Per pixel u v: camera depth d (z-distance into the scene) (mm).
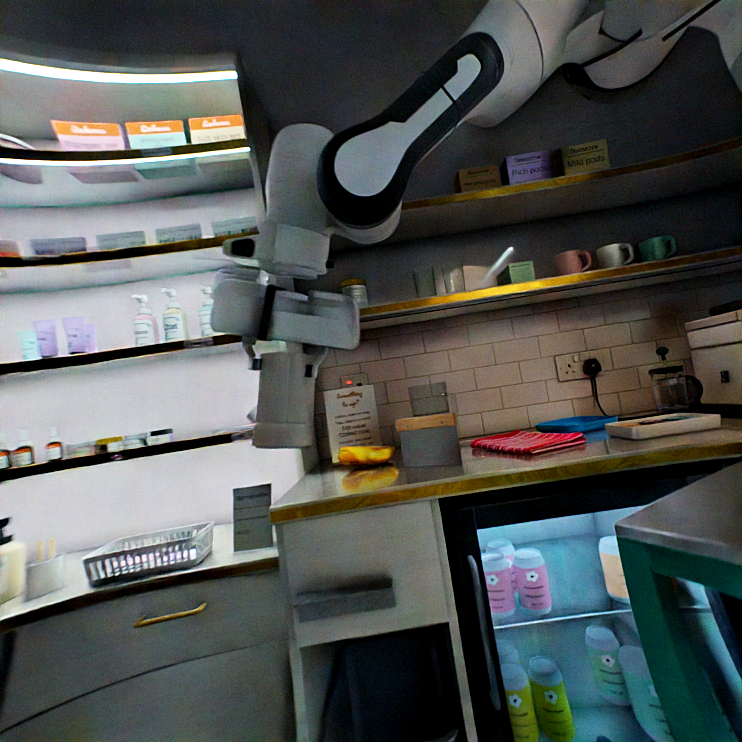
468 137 1475
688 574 475
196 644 996
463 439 1373
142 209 1440
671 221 1464
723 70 1487
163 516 1390
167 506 1392
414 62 1486
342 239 1357
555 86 1485
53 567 1058
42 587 1047
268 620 999
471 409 1414
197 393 1411
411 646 1160
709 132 1478
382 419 1410
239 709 990
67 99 1304
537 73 545
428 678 1153
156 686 992
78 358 1171
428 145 477
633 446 872
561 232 1460
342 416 1252
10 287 1424
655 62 579
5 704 992
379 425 1409
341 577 813
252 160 1197
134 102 1309
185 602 1000
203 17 1486
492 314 1431
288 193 541
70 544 1385
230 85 1273
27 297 1423
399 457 1188
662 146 1476
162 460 1399
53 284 1426
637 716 930
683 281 1440
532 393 1418
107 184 1443
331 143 469
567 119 1480
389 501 816
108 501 1392
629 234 1461
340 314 580
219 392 1412
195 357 1417
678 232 1462
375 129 465
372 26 1491
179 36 1483
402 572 814
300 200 544
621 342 1429
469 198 1226
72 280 1427
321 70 1483
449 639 884
